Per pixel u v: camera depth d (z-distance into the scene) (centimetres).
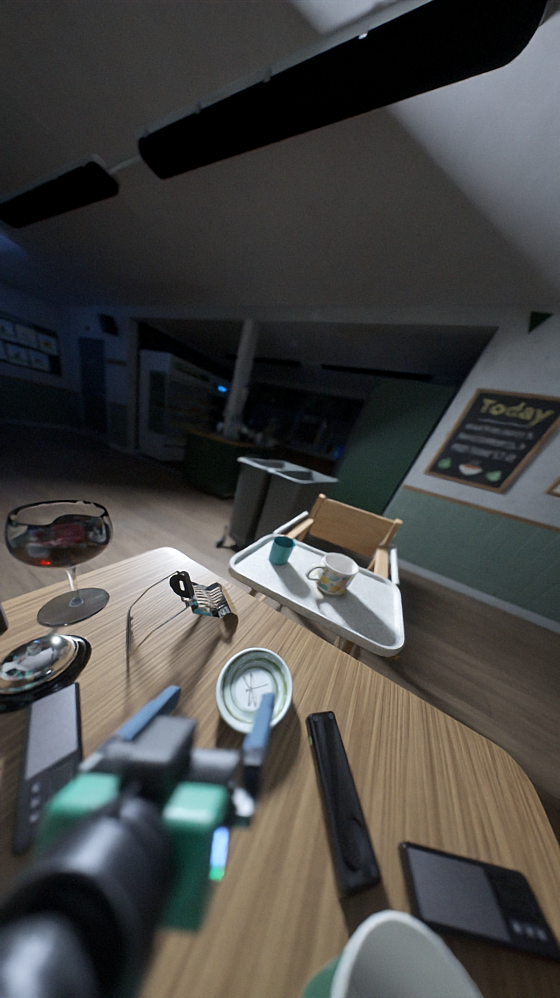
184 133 87.4
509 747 83.2
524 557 163.0
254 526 152.9
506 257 108.8
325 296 170.5
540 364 135.8
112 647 28.1
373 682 31.9
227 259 157.4
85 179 116.9
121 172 114.5
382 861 17.8
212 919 14.3
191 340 356.1
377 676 32.9
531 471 149.9
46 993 5.2
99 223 153.7
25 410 377.8
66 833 7.9
